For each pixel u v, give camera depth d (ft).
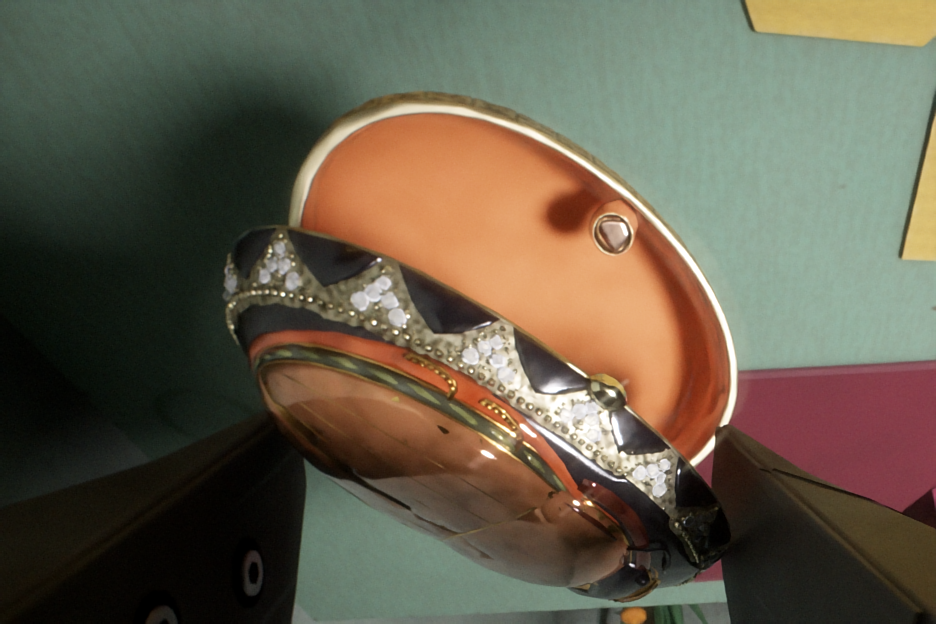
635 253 0.461
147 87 0.757
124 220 0.871
